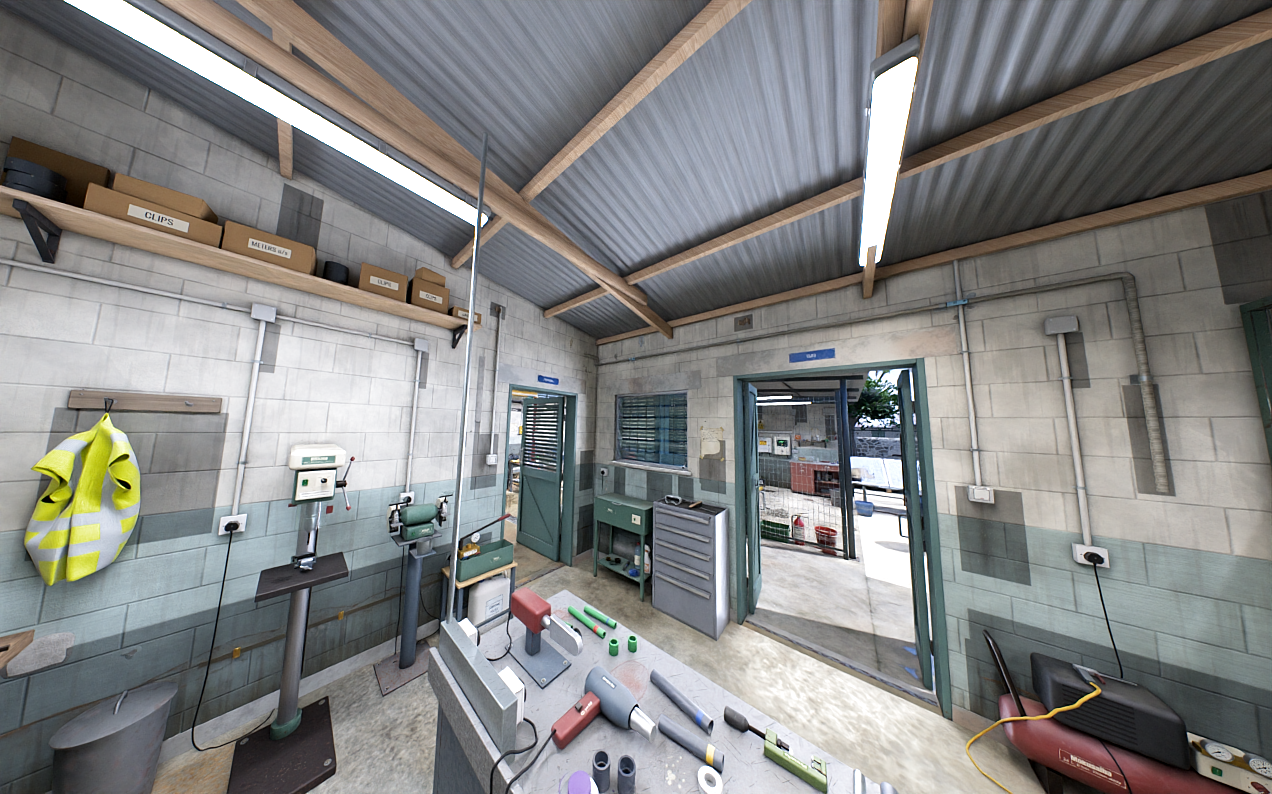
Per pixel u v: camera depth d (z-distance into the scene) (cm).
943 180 136.7
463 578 204.0
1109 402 135.9
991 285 163.7
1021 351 154.7
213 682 141.0
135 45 117.5
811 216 164.8
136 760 111.6
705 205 165.4
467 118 134.0
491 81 119.1
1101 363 138.2
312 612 169.0
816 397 643.0
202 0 78.3
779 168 140.6
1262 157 111.6
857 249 184.4
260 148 160.3
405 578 205.6
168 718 130.8
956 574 162.9
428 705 161.3
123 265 127.7
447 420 232.6
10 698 105.3
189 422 139.6
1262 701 107.6
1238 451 115.2
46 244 111.1
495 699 66.2
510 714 65.0
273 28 94.5
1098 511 135.3
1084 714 118.7
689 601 234.1
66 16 110.8
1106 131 110.8
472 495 245.3
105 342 123.8
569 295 280.8
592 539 356.3
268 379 160.2
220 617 143.8
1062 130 111.7
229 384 149.6
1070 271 146.4
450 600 91.5
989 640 140.8
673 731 70.3
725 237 181.6
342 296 178.0
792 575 318.7
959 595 161.4
